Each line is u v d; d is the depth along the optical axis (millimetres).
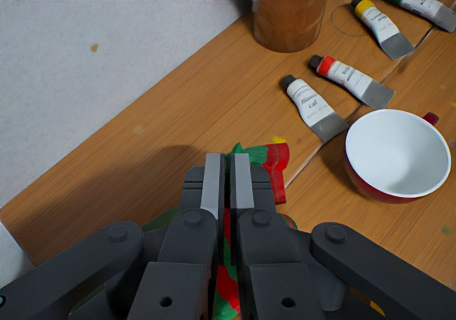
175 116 459
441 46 491
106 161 432
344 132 434
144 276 71
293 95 444
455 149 415
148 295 67
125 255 85
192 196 114
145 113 464
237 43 515
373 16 497
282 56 498
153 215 396
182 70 496
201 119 454
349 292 99
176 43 478
